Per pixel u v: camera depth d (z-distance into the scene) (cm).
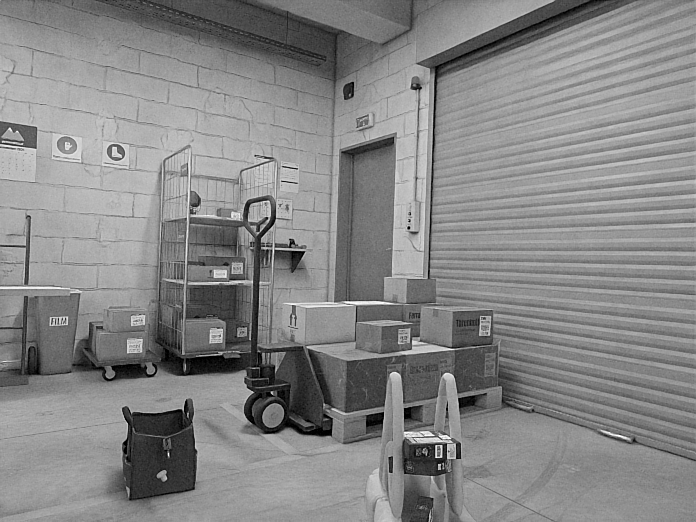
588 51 294.7
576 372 289.2
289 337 298.4
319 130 517.6
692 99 247.4
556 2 291.4
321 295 521.8
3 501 176.1
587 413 283.2
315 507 179.6
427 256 391.8
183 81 437.3
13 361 352.5
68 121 387.3
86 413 275.7
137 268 417.7
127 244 413.0
